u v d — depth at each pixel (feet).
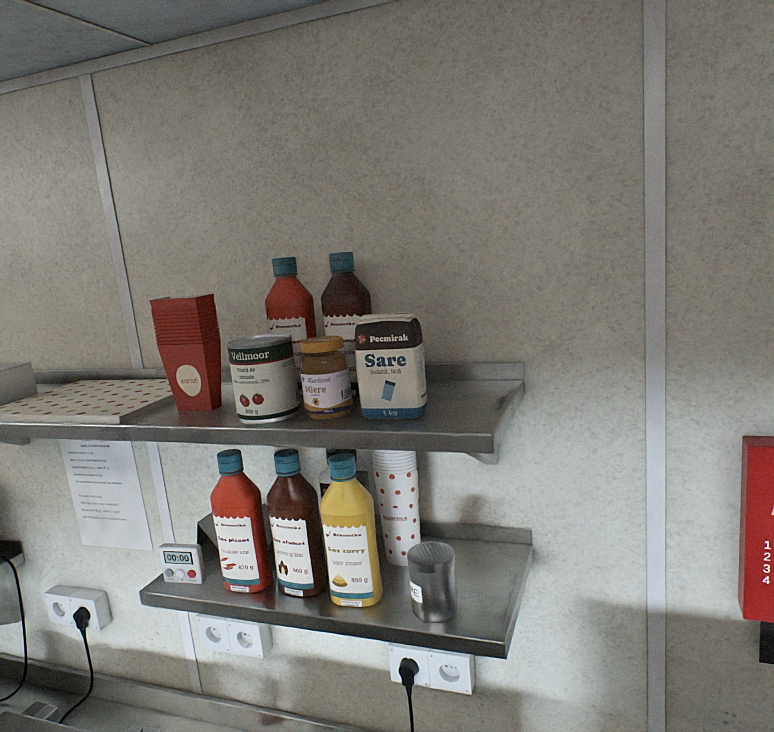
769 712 3.427
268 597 3.388
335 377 2.997
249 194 3.783
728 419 3.156
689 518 3.334
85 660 5.329
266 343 3.039
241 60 3.603
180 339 3.356
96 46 3.697
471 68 3.189
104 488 4.772
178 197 3.958
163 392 3.830
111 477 4.719
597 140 3.067
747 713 3.471
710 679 3.498
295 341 3.484
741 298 3.012
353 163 3.516
